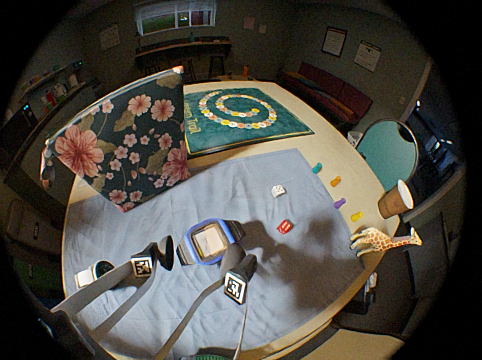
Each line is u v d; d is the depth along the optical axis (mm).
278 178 248
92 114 86
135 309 106
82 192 197
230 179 240
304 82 1795
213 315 121
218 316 120
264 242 182
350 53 999
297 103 485
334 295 127
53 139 59
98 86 1210
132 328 85
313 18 1065
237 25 1573
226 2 1065
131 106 112
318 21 1038
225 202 215
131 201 183
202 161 261
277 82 2690
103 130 103
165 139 163
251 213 207
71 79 579
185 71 2198
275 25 1613
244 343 96
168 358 66
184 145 196
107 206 190
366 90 1122
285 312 122
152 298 123
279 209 212
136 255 89
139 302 115
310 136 343
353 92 1298
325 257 166
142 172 167
